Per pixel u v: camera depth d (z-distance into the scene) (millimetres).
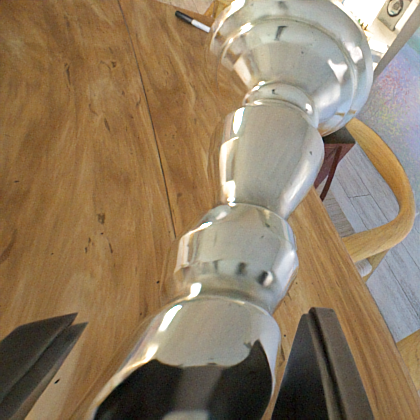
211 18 1070
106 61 667
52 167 469
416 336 625
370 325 516
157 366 69
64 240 414
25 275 387
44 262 397
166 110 640
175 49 820
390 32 7187
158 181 515
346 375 64
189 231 93
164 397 68
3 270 387
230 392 71
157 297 406
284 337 440
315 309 79
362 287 560
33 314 371
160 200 493
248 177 113
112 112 576
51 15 704
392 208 2105
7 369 57
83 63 636
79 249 412
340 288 535
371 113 2507
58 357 60
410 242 1942
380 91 2495
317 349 69
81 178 470
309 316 78
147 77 687
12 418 55
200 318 74
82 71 619
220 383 70
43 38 644
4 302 373
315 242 578
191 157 582
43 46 629
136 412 68
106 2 832
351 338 486
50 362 59
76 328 64
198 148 606
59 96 558
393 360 499
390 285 1615
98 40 706
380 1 5004
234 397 71
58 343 62
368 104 2544
